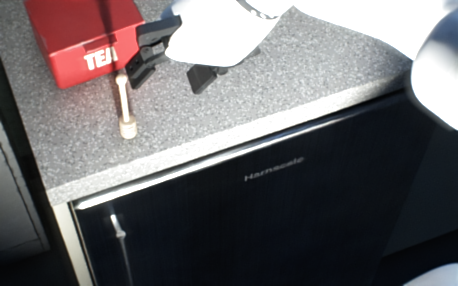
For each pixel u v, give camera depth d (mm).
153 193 1025
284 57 1035
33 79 1011
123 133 957
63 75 979
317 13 658
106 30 957
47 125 973
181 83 1010
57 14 970
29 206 1692
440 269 773
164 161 972
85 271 1217
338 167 1176
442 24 551
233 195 1117
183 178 1024
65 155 949
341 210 1311
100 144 958
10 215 1691
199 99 996
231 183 1086
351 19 670
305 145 1081
